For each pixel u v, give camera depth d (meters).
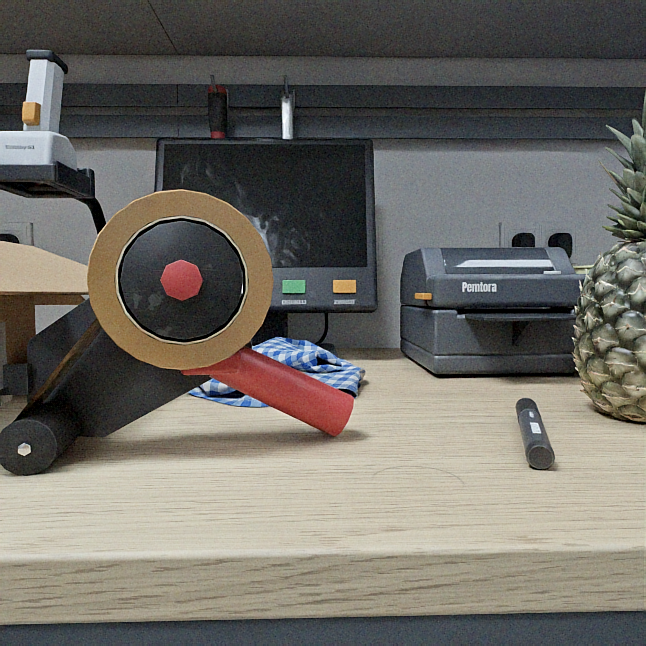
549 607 0.209
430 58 0.941
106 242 0.293
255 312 0.312
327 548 0.207
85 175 0.650
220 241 0.304
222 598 0.205
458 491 0.265
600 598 0.209
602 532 0.219
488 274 0.609
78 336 0.340
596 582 0.209
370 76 0.940
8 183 0.606
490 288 0.604
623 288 0.388
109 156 0.935
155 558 0.203
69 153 0.631
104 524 0.229
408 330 0.768
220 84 0.901
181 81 0.931
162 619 0.205
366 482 0.278
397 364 0.733
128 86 0.896
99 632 0.240
